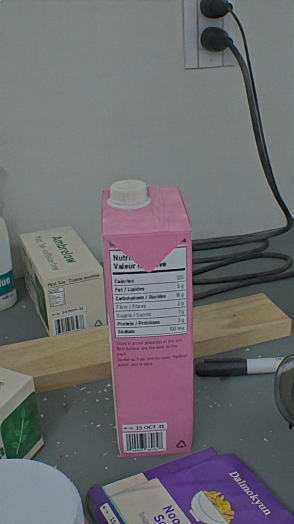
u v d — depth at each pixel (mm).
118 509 406
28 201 761
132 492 418
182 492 416
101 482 471
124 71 739
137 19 719
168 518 395
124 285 428
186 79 772
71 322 654
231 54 774
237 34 771
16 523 277
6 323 690
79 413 548
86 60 717
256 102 718
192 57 757
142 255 419
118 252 419
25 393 470
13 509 285
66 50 704
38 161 745
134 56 736
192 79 774
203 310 666
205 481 425
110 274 425
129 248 416
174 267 425
